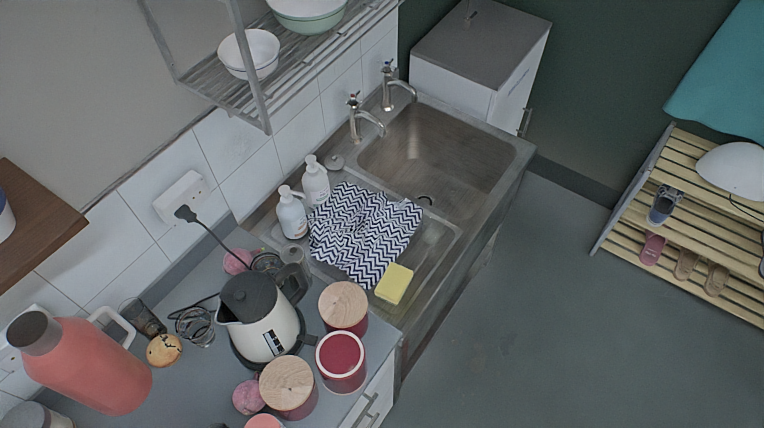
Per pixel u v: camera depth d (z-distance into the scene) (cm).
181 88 98.4
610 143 214.9
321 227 138.0
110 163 92.9
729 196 169.9
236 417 107.5
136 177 99.0
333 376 100.2
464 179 185.8
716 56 153.7
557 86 210.3
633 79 188.3
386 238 138.0
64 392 90.8
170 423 107.0
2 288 64.4
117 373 97.4
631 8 170.7
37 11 70.3
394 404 187.1
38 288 92.2
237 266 121.7
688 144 193.9
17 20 68.8
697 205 201.8
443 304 156.3
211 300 123.1
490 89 159.7
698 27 162.7
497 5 182.0
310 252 137.9
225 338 117.6
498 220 169.8
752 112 160.5
